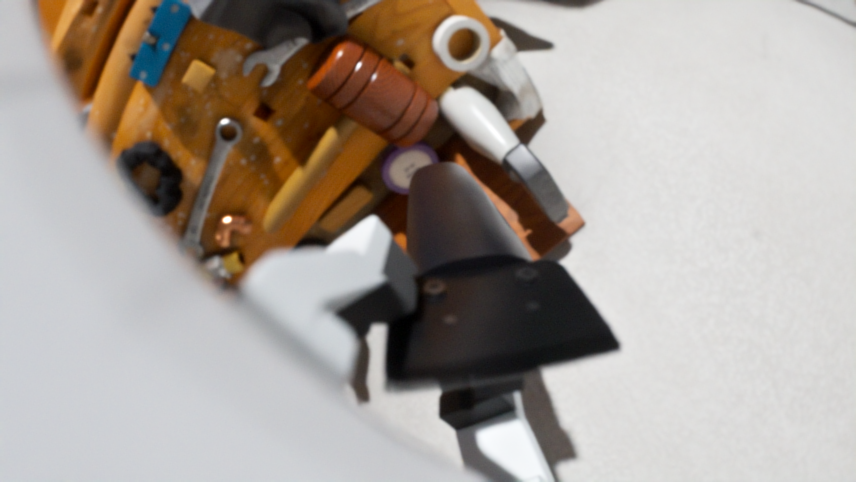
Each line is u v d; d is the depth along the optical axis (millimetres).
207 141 293
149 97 226
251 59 247
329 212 448
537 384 322
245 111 289
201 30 208
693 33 308
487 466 68
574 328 51
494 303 60
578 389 292
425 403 406
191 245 370
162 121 251
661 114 324
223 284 450
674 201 289
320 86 247
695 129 289
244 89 272
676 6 335
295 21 222
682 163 293
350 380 510
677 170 296
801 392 136
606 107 380
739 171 240
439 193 116
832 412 98
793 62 185
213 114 275
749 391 178
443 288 65
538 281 65
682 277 262
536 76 483
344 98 260
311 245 497
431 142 458
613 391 269
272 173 357
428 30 293
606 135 370
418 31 291
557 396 303
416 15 277
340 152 372
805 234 171
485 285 66
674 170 298
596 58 416
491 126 313
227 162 322
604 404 269
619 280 307
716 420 190
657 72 340
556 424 291
